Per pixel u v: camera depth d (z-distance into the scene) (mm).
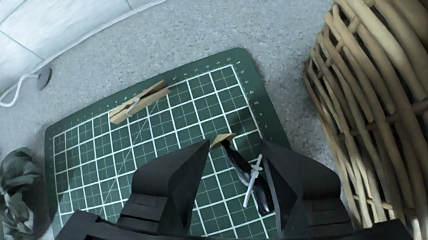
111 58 203
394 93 60
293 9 198
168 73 181
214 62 180
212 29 198
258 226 132
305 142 150
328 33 101
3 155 184
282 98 164
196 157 110
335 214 57
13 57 185
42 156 174
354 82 91
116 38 213
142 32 210
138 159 158
